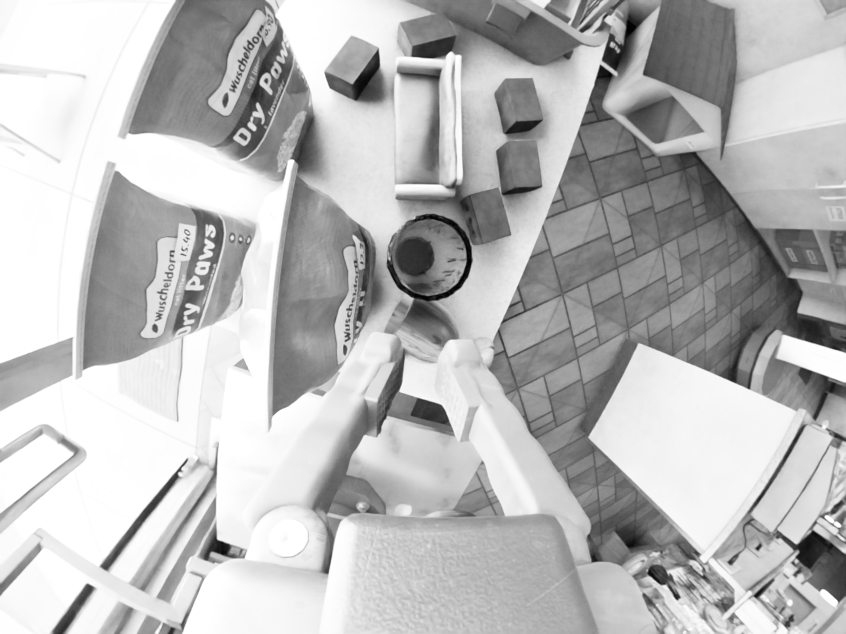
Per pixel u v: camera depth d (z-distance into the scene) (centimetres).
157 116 15.1
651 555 162.1
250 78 19.7
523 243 46.7
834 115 40.2
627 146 113.7
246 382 45.9
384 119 39.3
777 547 63.5
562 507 6.7
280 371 20.7
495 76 39.5
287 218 17.4
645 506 182.6
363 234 26.3
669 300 136.7
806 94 49.6
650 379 113.8
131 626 41.8
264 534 5.1
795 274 136.8
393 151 40.7
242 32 16.3
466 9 31.7
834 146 47.1
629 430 114.4
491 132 41.8
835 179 56.7
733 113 87.0
